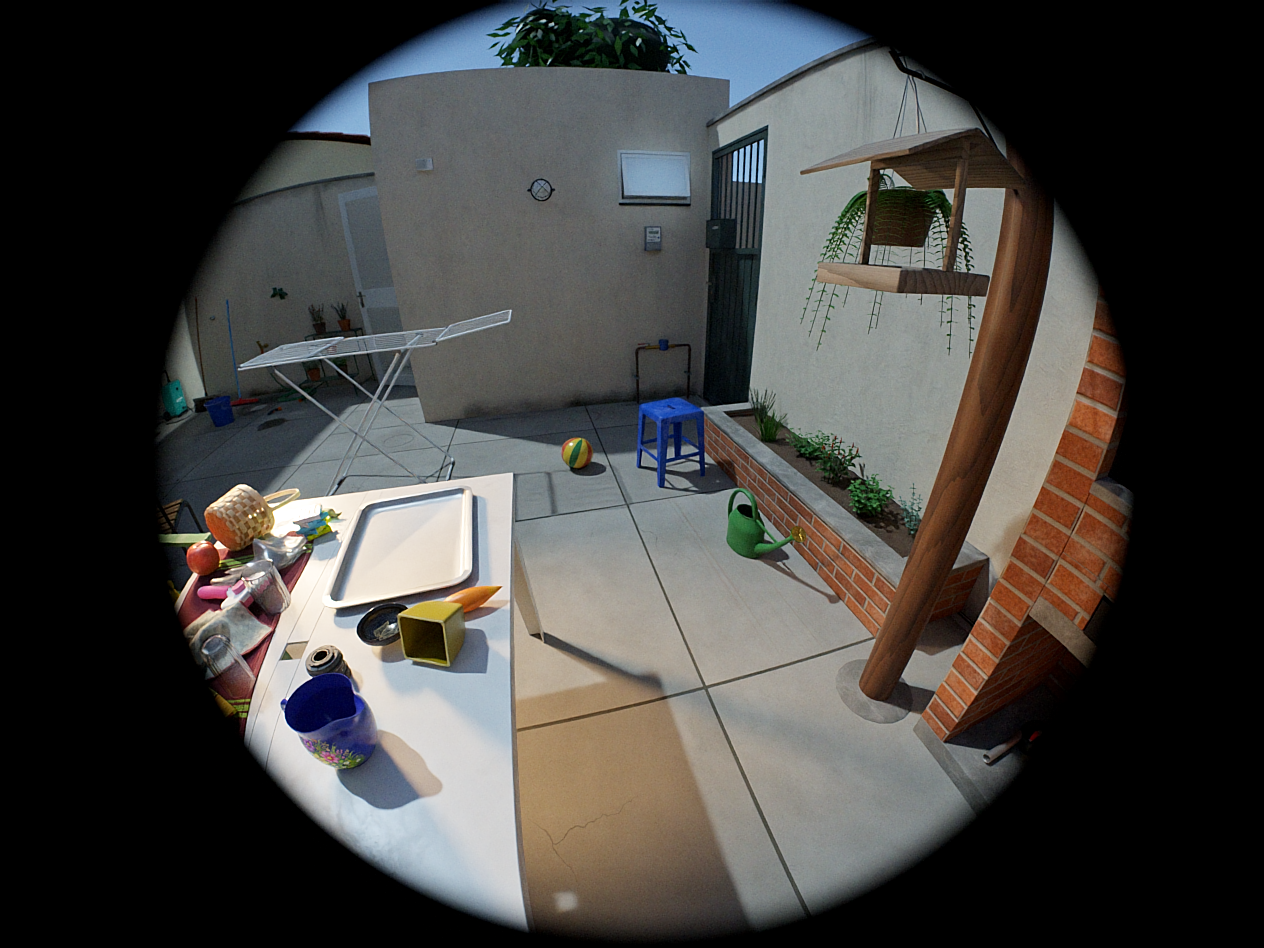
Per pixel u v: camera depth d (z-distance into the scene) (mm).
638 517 2291
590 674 1438
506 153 2894
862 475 2136
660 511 2340
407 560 912
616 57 5761
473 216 3033
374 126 2570
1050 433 1205
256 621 717
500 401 3725
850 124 1773
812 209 2175
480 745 555
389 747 542
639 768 1149
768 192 2539
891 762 1115
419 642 703
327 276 4348
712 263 3518
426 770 517
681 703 1335
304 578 853
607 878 891
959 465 907
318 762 506
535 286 3378
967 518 946
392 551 940
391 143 2659
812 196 2153
